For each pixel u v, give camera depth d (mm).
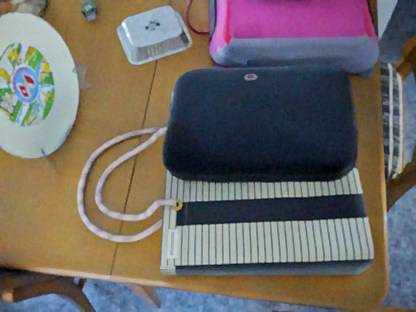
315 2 942
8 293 870
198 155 768
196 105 826
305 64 940
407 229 1580
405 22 1976
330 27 925
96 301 1506
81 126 931
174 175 789
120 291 1518
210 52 975
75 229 837
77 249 820
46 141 864
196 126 799
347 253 702
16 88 801
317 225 734
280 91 812
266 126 776
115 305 1499
